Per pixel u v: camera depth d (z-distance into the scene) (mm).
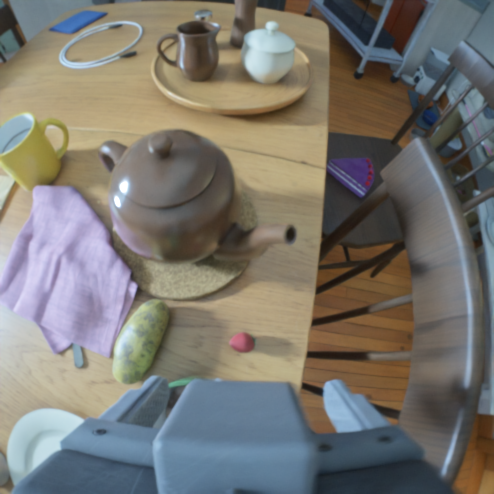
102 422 77
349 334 1066
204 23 354
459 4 1118
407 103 1680
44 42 522
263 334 313
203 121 422
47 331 283
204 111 404
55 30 540
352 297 1123
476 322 201
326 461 63
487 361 992
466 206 600
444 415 190
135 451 65
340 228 464
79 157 380
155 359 292
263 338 311
